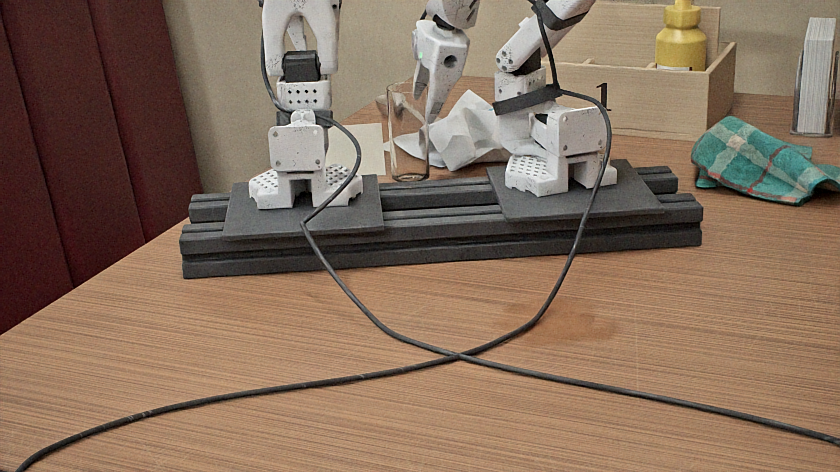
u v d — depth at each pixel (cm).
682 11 140.4
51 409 88.5
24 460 82.1
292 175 112.0
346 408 86.9
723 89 148.7
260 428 84.8
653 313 99.6
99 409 88.2
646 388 87.9
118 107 180.2
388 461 80.1
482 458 80.0
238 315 102.5
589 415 84.7
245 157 198.3
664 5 147.0
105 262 176.3
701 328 96.7
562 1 110.0
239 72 192.7
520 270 109.1
